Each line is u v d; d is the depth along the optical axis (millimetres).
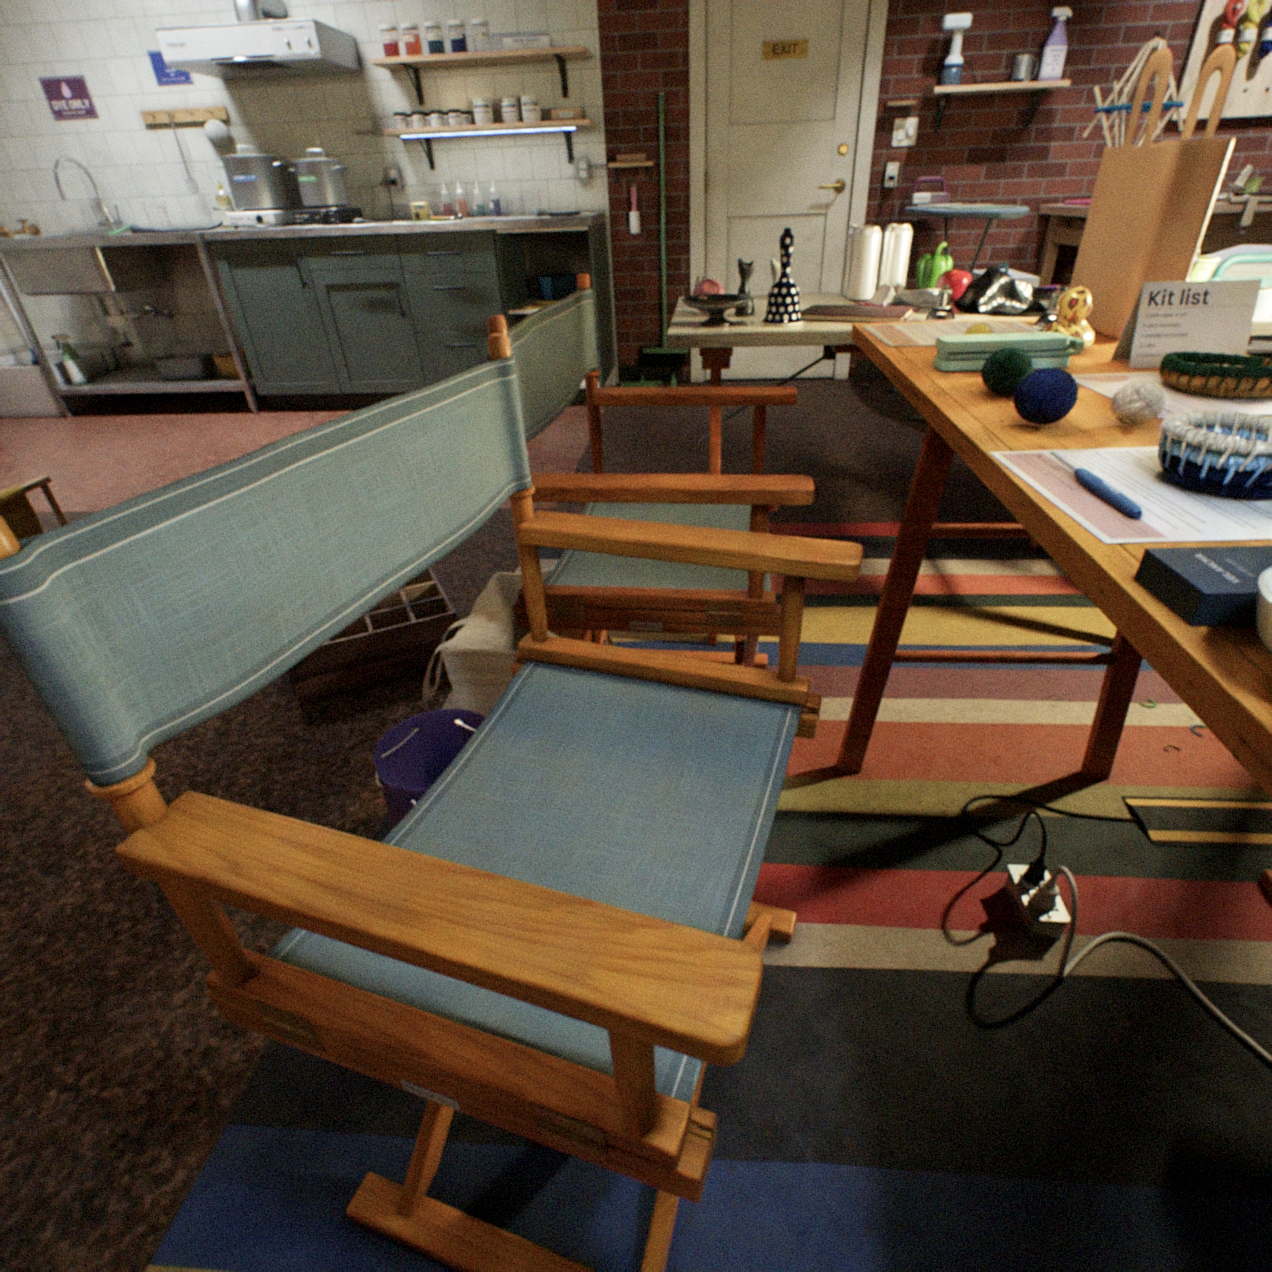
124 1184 868
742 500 959
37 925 1189
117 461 3406
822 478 2868
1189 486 593
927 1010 1014
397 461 666
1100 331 1186
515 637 1756
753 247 3999
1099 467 649
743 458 3116
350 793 1427
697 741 849
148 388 4055
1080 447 701
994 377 855
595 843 736
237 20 3356
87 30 3676
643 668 928
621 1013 351
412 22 3564
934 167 3729
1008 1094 918
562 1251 798
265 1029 582
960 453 767
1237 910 1133
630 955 374
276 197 3704
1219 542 512
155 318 4431
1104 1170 844
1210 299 945
